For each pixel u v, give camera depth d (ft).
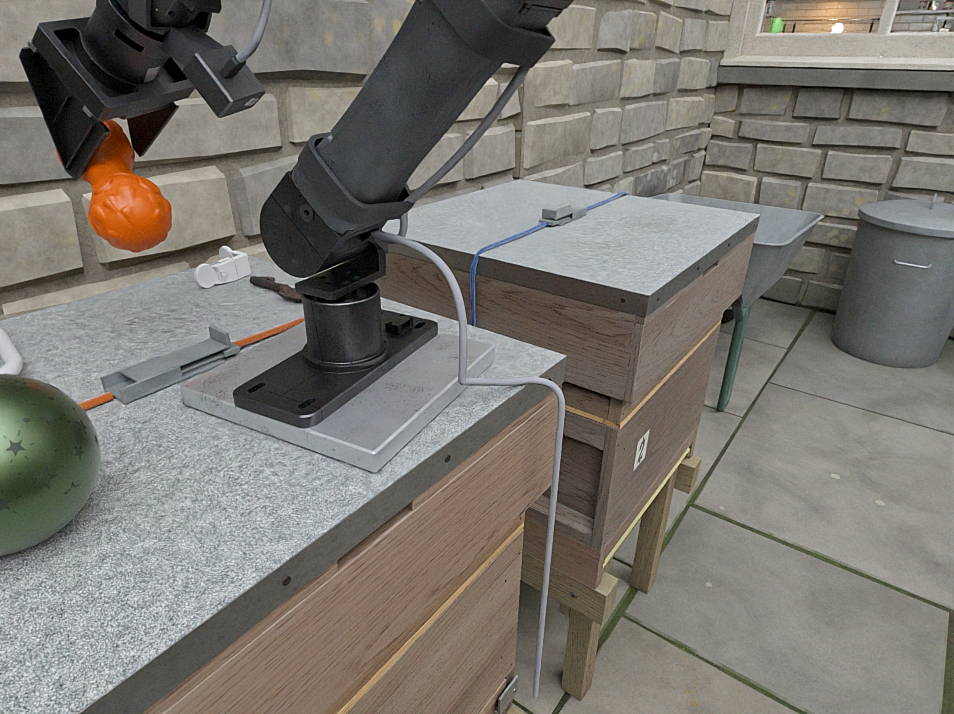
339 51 3.695
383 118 1.205
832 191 8.928
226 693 1.087
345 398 1.475
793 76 8.616
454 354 1.724
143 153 1.928
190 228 3.260
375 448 1.316
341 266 1.635
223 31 3.125
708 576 4.749
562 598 3.354
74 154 1.690
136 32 1.462
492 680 2.332
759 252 5.821
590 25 5.917
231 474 1.329
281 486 1.294
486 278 2.782
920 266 7.171
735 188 9.685
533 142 5.623
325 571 1.215
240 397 1.443
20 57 1.523
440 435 1.470
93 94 1.511
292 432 1.406
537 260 2.695
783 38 8.879
